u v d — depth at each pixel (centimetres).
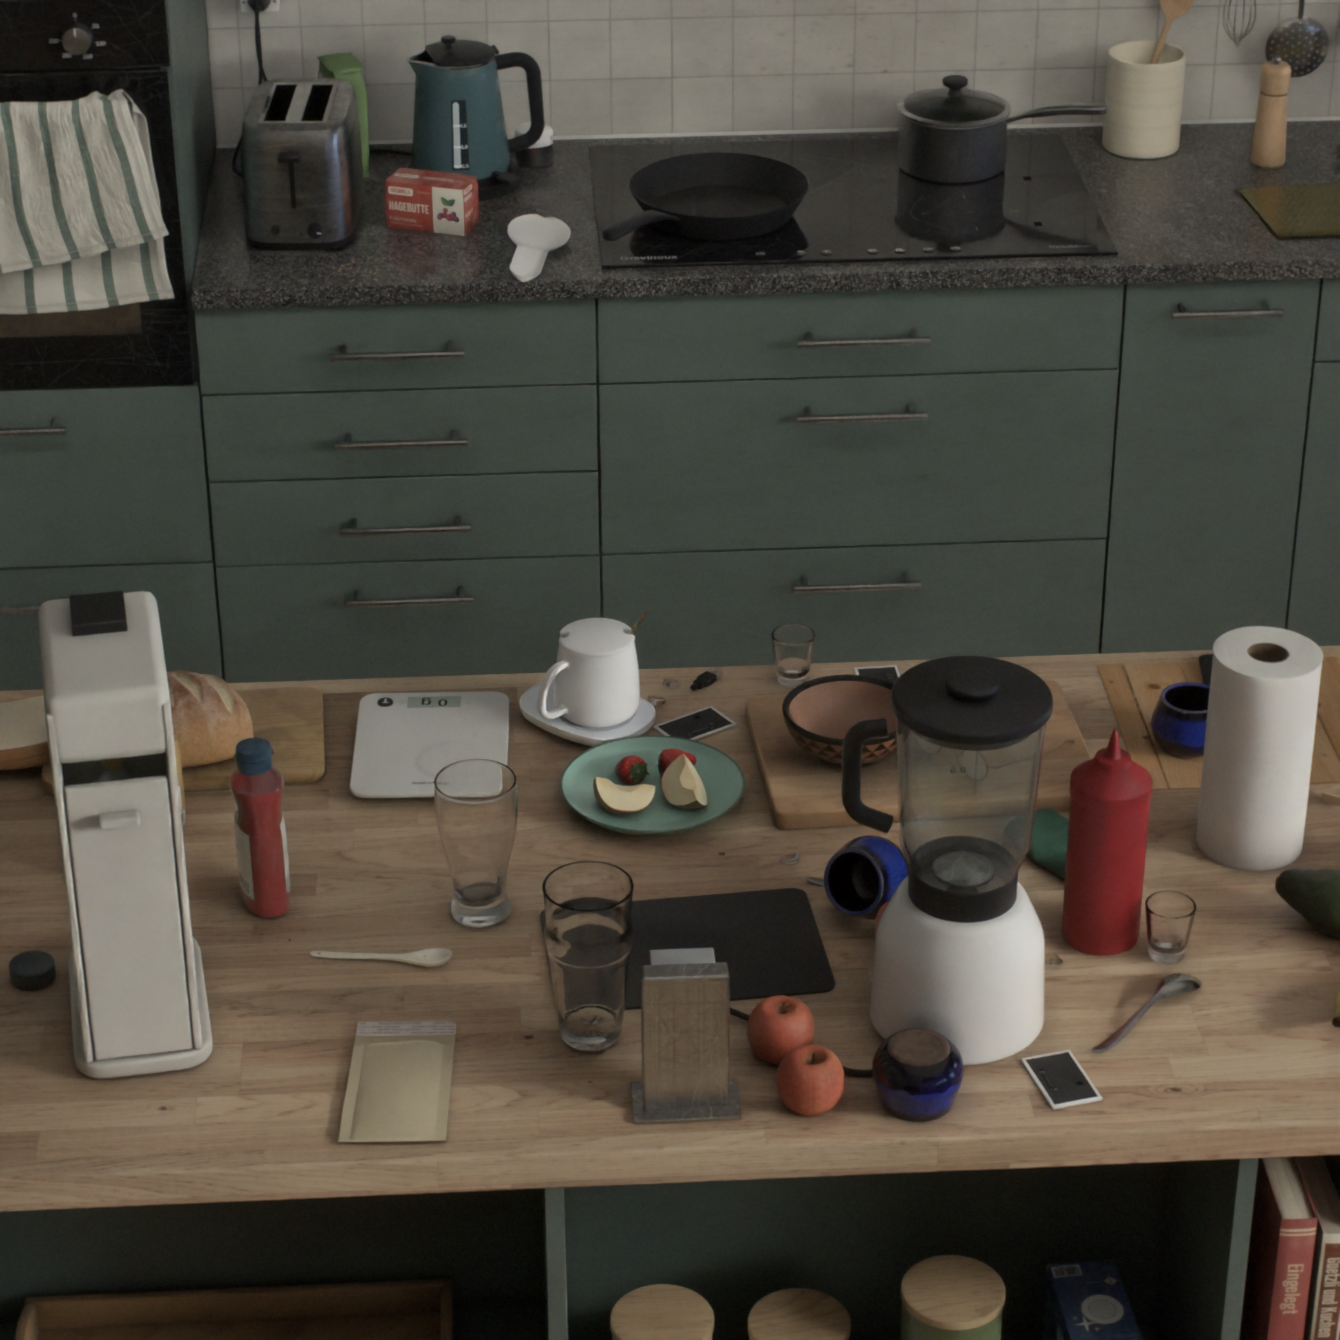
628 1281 334.4
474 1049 304.3
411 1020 308.5
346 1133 292.4
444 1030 306.6
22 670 499.9
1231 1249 302.9
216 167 513.5
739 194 499.0
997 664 294.5
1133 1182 332.2
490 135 497.6
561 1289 300.1
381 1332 328.9
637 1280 334.4
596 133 524.7
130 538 489.8
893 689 290.7
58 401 477.9
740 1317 337.8
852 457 490.8
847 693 350.3
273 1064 302.3
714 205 494.9
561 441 486.4
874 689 349.6
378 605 493.3
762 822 339.7
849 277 474.0
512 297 472.2
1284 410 491.6
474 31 514.9
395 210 488.4
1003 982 296.9
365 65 516.5
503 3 512.9
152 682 282.5
